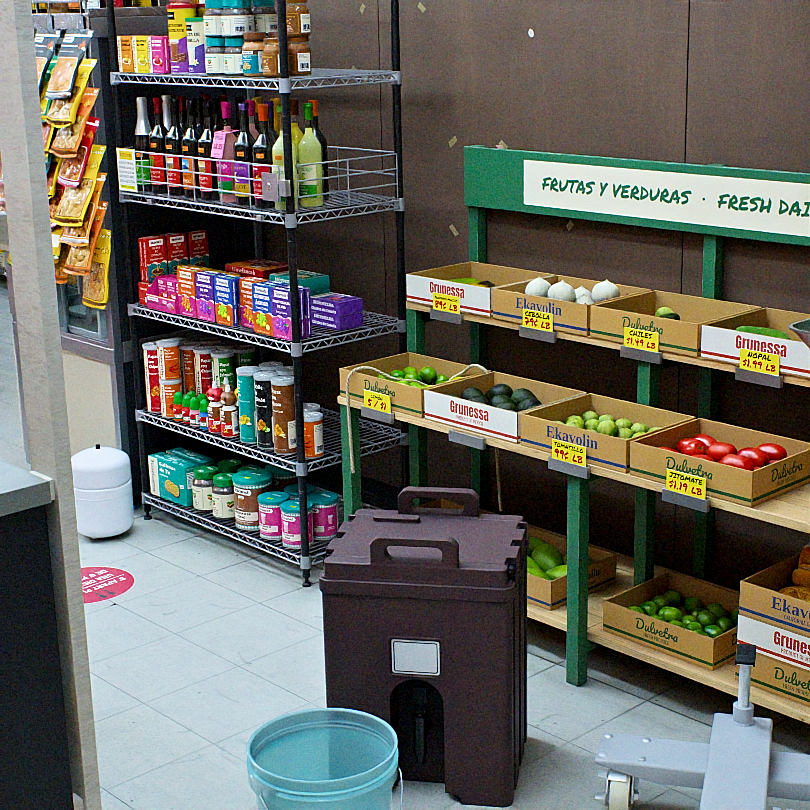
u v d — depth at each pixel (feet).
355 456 14.269
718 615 12.468
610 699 12.339
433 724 10.968
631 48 13.197
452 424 13.028
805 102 12.031
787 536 13.019
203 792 11.035
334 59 16.147
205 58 14.336
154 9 16.046
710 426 12.071
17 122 7.797
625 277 13.773
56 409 8.193
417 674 10.579
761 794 9.593
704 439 11.945
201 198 14.913
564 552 13.979
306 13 13.759
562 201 13.880
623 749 10.526
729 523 13.460
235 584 14.949
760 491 10.881
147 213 16.482
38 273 7.964
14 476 8.334
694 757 10.395
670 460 11.299
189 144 14.919
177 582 15.034
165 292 15.935
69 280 28.573
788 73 12.092
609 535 14.574
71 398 17.447
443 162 15.231
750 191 12.342
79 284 18.672
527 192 14.181
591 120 13.695
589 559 13.579
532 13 13.958
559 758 11.407
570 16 13.631
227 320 14.976
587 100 13.683
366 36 15.699
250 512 15.461
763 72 12.261
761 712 12.059
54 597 8.589
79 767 8.796
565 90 13.851
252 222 17.510
